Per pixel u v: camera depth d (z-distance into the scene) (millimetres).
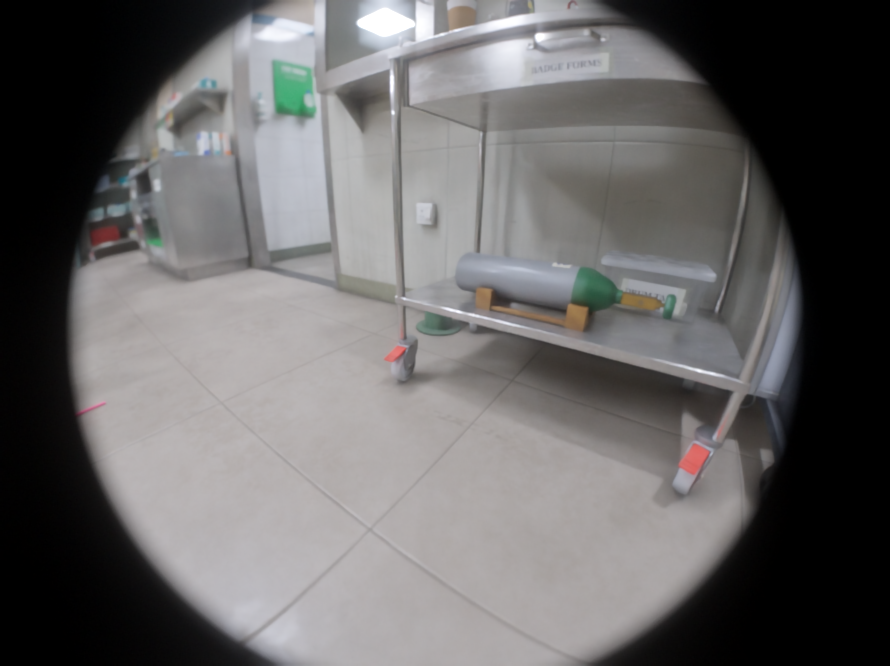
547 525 533
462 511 563
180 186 1897
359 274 1745
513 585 440
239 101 1989
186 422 761
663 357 559
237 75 1913
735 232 717
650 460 662
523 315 740
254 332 1297
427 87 665
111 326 1348
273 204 2560
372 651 354
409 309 1573
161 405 818
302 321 1414
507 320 725
